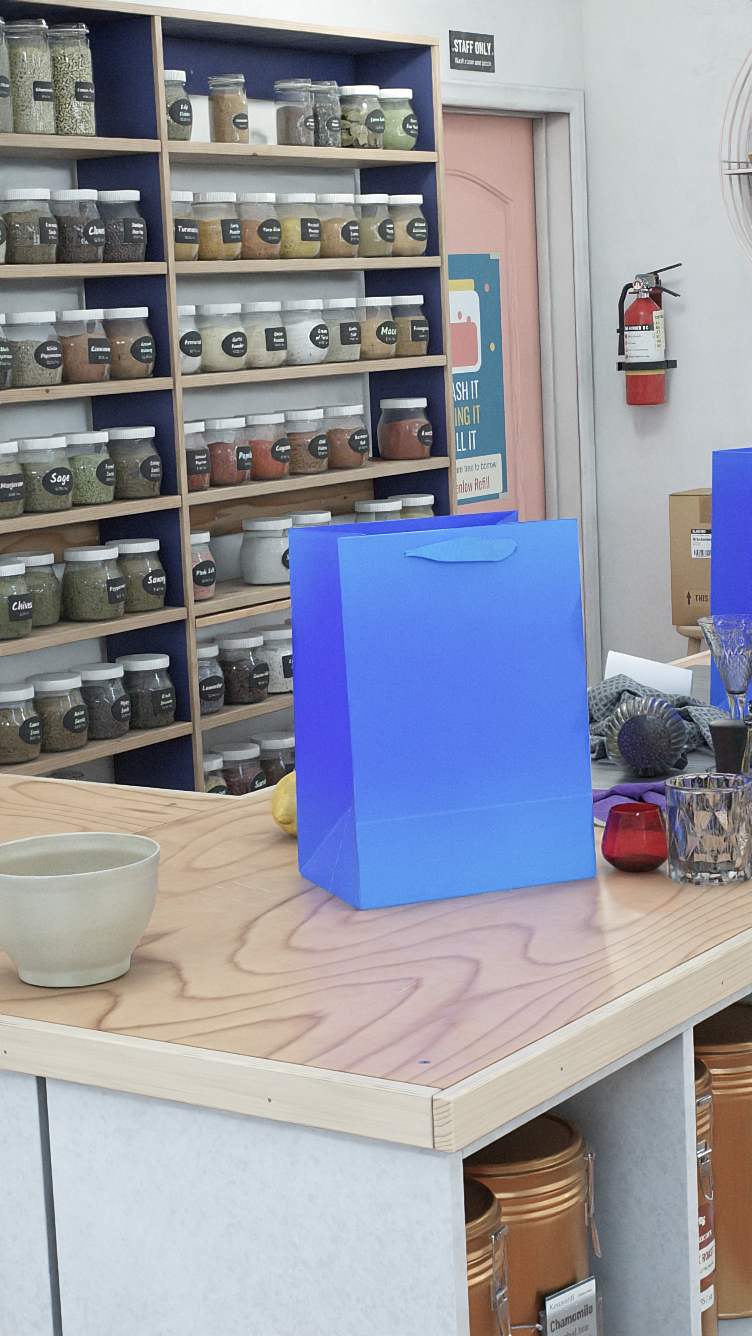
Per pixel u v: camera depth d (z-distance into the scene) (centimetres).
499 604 234.1
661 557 686.9
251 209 525.6
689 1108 211.1
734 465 319.3
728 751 261.3
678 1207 212.4
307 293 577.4
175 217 511.7
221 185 548.9
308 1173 186.2
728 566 321.6
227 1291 192.7
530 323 682.6
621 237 679.2
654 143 669.4
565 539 236.2
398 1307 183.3
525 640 235.3
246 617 563.9
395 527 243.8
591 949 213.9
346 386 592.2
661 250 672.9
